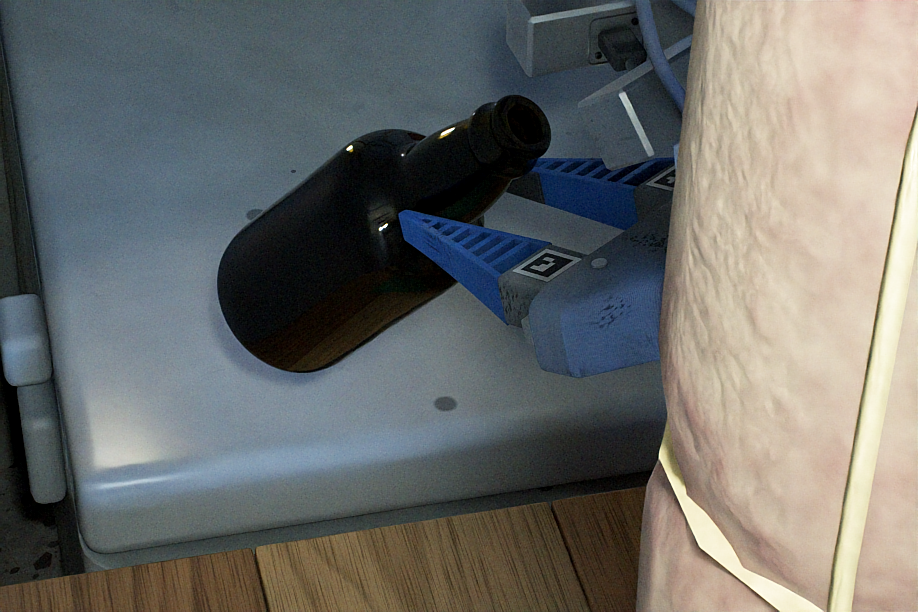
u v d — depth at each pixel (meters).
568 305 0.784
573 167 0.897
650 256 0.796
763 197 0.158
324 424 1.228
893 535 0.164
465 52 1.516
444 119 1.455
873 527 0.165
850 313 0.156
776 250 0.158
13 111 1.485
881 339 0.153
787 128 0.152
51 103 1.462
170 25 1.536
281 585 1.093
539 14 0.803
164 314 1.298
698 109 0.166
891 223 0.150
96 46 1.515
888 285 0.151
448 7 1.560
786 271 0.158
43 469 1.377
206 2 1.560
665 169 0.870
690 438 0.177
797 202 0.155
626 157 0.747
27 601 1.082
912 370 0.155
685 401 0.176
